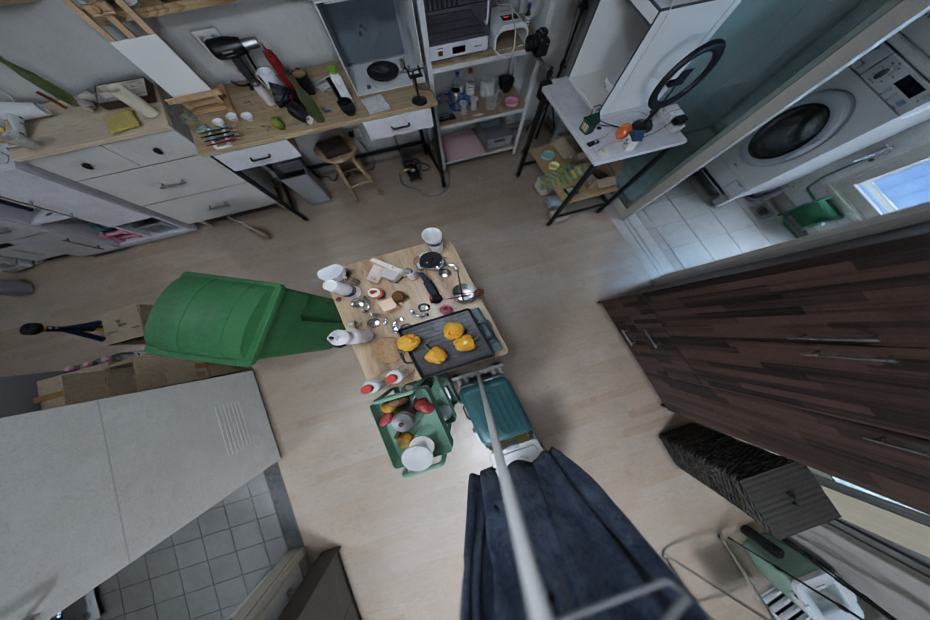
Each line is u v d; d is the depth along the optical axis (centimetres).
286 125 115.9
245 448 135.8
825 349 71.3
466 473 153.0
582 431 158.5
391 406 89.1
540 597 24.2
